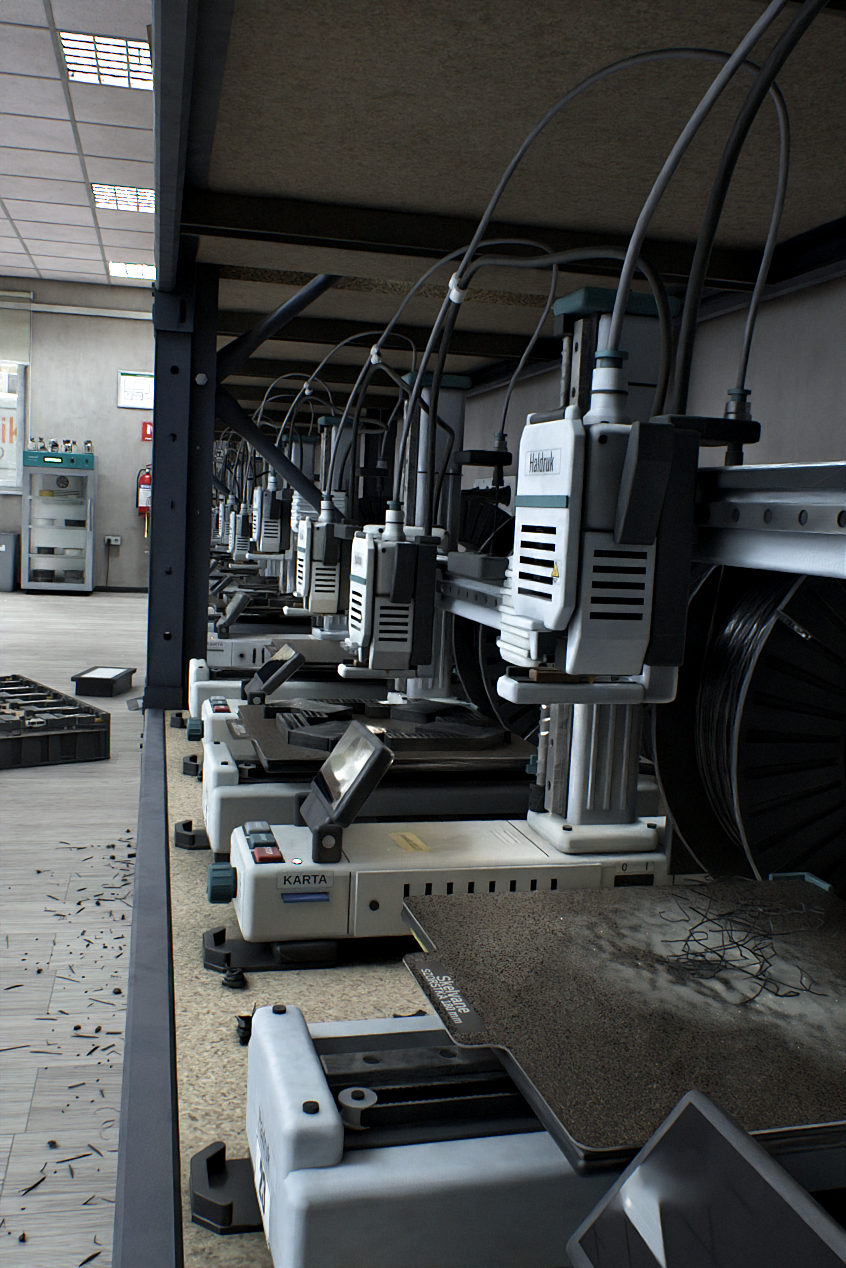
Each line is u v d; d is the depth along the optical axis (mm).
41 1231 1374
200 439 1298
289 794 730
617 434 397
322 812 621
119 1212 383
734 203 927
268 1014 378
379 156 852
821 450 1131
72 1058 1807
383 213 1005
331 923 603
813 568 358
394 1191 308
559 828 646
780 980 383
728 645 607
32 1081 1729
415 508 1053
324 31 630
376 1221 307
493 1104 340
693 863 651
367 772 601
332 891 602
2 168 6770
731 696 581
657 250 1066
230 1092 468
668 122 747
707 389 1371
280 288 1396
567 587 398
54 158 6525
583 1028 341
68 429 10433
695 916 444
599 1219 252
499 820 749
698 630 620
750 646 588
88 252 9034
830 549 349
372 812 745
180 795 937
